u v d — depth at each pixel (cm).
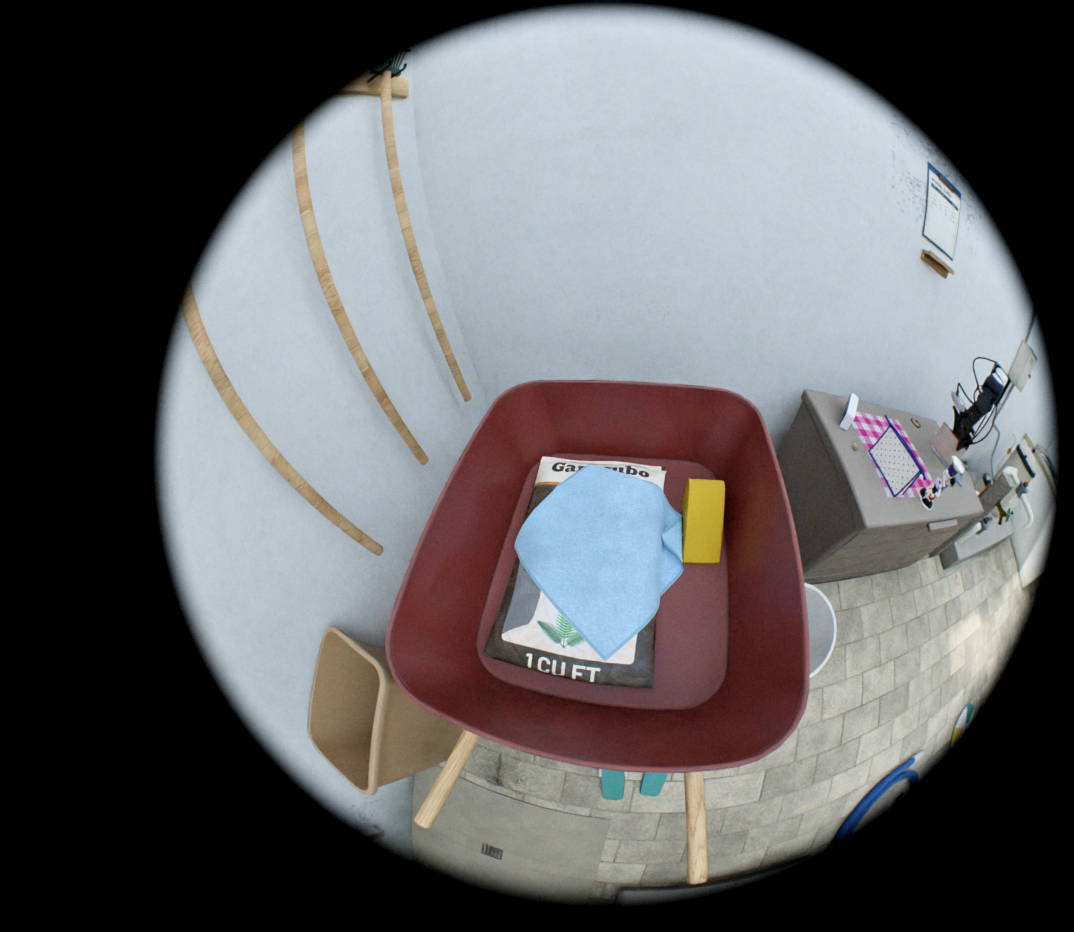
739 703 31.3
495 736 21.3
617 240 61.4
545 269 70.1
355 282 38.9
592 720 32.3
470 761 45.2
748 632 41.2
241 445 17.9
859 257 43.9
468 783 37.5
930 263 28.8
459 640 44.1
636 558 55.1
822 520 64.3
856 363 71.0
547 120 32.6
